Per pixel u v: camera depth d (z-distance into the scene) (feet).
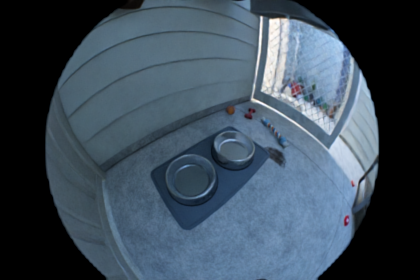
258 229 0.925
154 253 0.664
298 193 1.168
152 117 1.587
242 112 2.592
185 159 1.438
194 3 0.479
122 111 1.139
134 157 1.588
